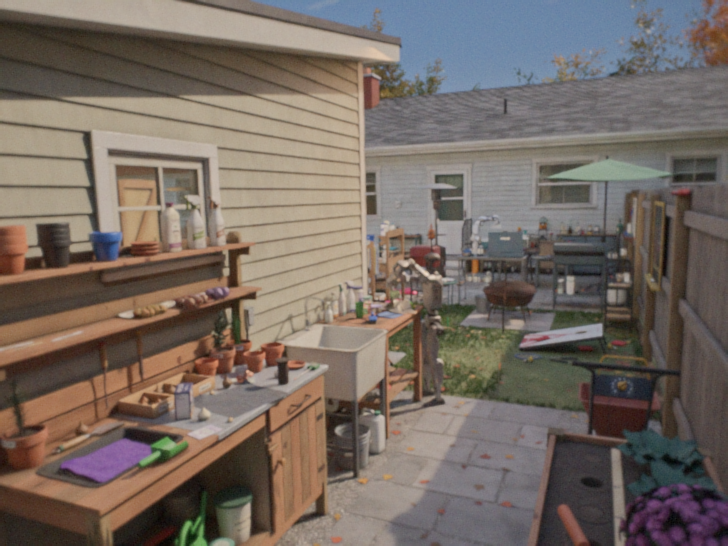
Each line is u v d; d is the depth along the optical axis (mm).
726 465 2571
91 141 2342
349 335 4088
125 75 2514
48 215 2196
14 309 2082
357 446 3587
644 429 3194
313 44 3582
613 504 1869
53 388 2242
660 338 5348
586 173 9656
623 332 7086
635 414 3244
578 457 2198
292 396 2766
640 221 7847
